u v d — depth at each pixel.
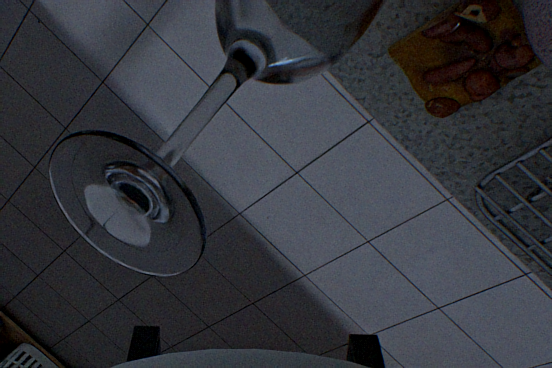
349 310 1.917
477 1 0.384
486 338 1.766
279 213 1.815
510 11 0.390
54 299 2.578
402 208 1.637
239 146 1.740
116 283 2.336
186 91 1.711
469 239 1.610
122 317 2.446
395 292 1.804
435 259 1.685
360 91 0.460
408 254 1.711
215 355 0.105
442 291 1.735
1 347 2.903
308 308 1.986
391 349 1.938
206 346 2.323
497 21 0.391
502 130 0.435
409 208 1.629
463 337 1.796
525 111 0.422
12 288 2.667
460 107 0.428
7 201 2.333
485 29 0.396
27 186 2.232
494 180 0.457
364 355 0.129
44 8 1.758
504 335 1.735
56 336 2.740
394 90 0.449
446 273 1.696
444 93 0.428
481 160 0.452
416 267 1.724
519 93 0.417
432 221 1.623
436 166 0.468
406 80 0.442
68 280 2.457
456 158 0.459
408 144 0.467
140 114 1.824
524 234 0.449
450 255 1.659
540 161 0.436
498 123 0.433
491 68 0.407
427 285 1.744
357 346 0.131
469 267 1.657
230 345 2.260
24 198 2.278
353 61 0.449
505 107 0.426
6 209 2.363
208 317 2.221
